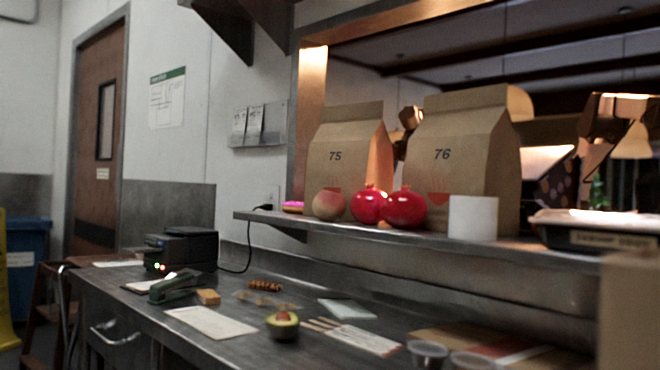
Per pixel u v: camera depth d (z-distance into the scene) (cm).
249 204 174.0
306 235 149.2
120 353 119.1
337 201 114.0
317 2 149.7
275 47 165.5
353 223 113.3
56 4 384.0
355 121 126.8
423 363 79.0
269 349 85.7
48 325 357.1
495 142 94.7
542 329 92.1
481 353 84.1
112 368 269.7
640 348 41.8
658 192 97.5
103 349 128.4
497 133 95.4
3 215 307.6
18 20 365.5
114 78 296.4
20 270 343.9
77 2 351.9
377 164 120.9
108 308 126.6
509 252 77.6
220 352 83.1
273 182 163.5
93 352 307.0
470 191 95.0
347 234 105.1
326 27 145.6
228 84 187.9
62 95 374.1
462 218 86.2
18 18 365.3
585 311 89.3
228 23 170.2
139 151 253.3
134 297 118.2
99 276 140.8
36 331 342.4
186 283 122.2
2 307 305.6
